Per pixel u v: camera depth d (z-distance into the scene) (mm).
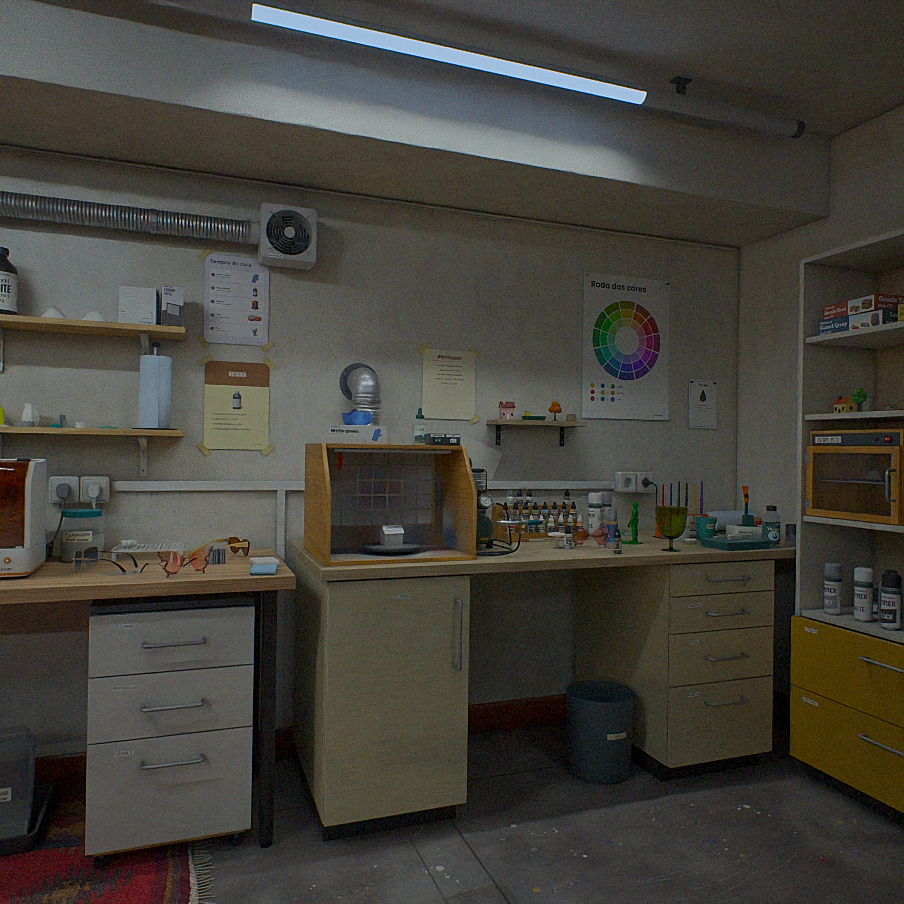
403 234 2660
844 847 1988
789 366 2926
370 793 1961
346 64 2095
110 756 1803
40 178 2245
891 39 2098
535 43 2147
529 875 1834
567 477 2902
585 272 2929
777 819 2135
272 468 2493
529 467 2842
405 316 2662
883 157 2544
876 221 2565
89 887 1747
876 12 1971
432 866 1867
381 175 2414
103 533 2307
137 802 1825
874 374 2545
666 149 2490
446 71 2204
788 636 2907
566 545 2376
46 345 2250
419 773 2011
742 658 2365
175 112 1980
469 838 2004
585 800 2234
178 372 2386
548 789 2303
